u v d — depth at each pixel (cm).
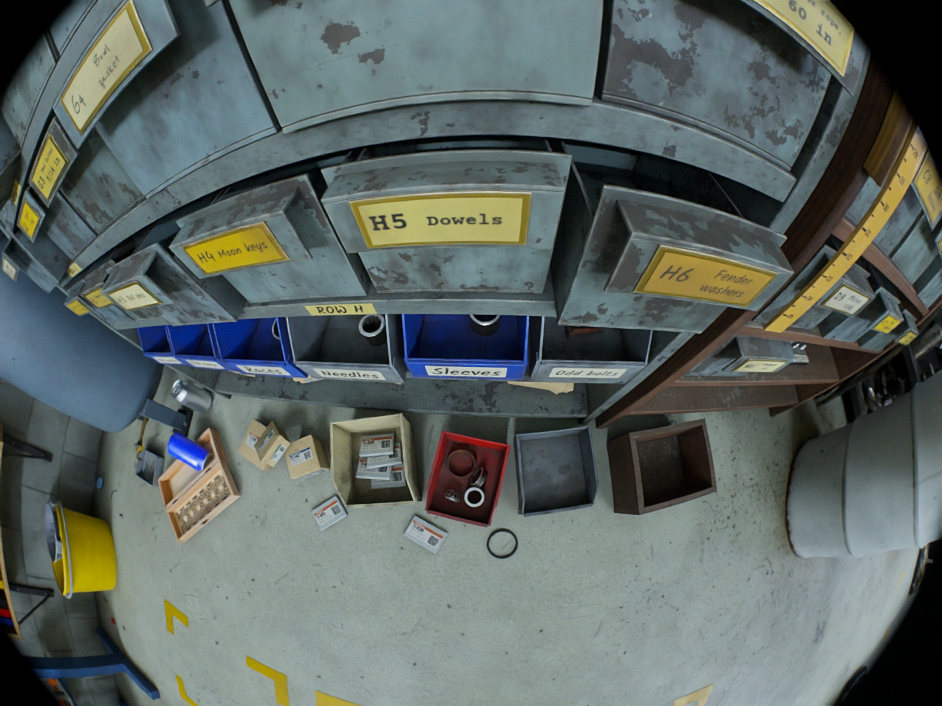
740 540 40.2
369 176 13.9
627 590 42.1
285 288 24.5
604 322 21.1
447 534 51.9
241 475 60.2
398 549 51.6
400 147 26.9
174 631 37.6
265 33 5.4
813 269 11.7
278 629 42.9
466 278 22.7
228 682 32.4
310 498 57.2
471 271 21.9
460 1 5.3
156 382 57.6
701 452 44.2
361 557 51.1
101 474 61.1
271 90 8.0
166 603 41.9
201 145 10.2
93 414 37.4
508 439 59.4
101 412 39.4
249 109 9.1
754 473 46.2
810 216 8.7
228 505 56.1
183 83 6.4
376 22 6.0
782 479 43.0
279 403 67.7
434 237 15.7
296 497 57.4
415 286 24.1
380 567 50.1
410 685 37.0
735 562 38.1
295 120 9.7
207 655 35.9
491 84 8.5
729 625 30.2
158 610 40.1
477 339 39.8
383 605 46.3
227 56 6.1
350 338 41.9
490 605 45.0
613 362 31.2
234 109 8.9
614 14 5.1
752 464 47.4
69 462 47.6
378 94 9.0
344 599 47.0
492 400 56.1
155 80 5.3
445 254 20.5
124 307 18.7
